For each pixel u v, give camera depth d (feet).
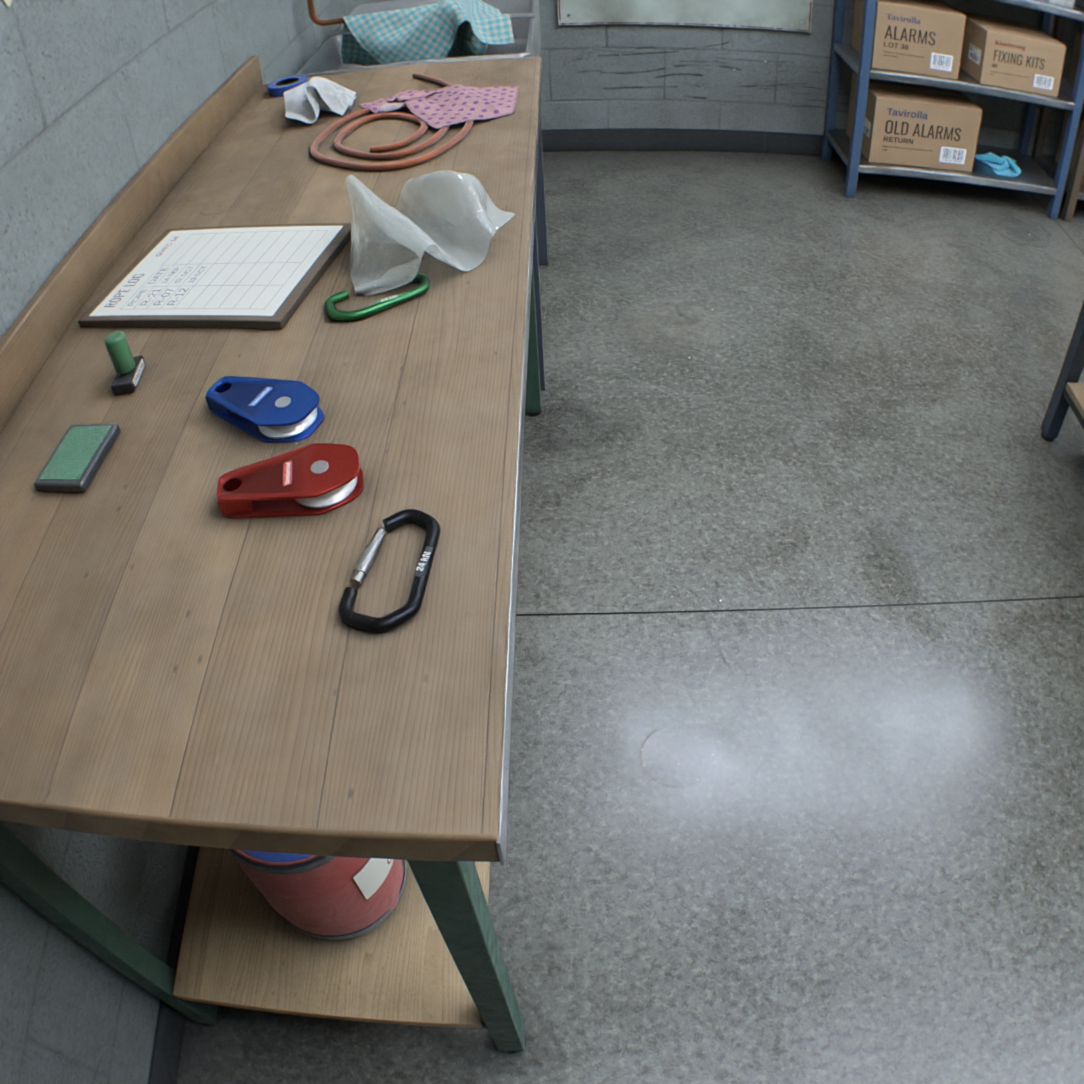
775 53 9.760
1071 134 8.827
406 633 2.126
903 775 4.877
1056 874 4.314
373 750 1.911
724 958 4.239
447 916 2.395
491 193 3.721
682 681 5.435
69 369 3.028
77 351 3.110
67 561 2.342
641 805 4.885
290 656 2.092
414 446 2.582
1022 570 5.866
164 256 3.494
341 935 3.666
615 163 10.613
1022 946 4.057
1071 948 3.991
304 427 2.639
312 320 3.088
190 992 3.556
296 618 2.170
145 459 2.624
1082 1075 3.471
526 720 5.304
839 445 6.826
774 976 4.144
